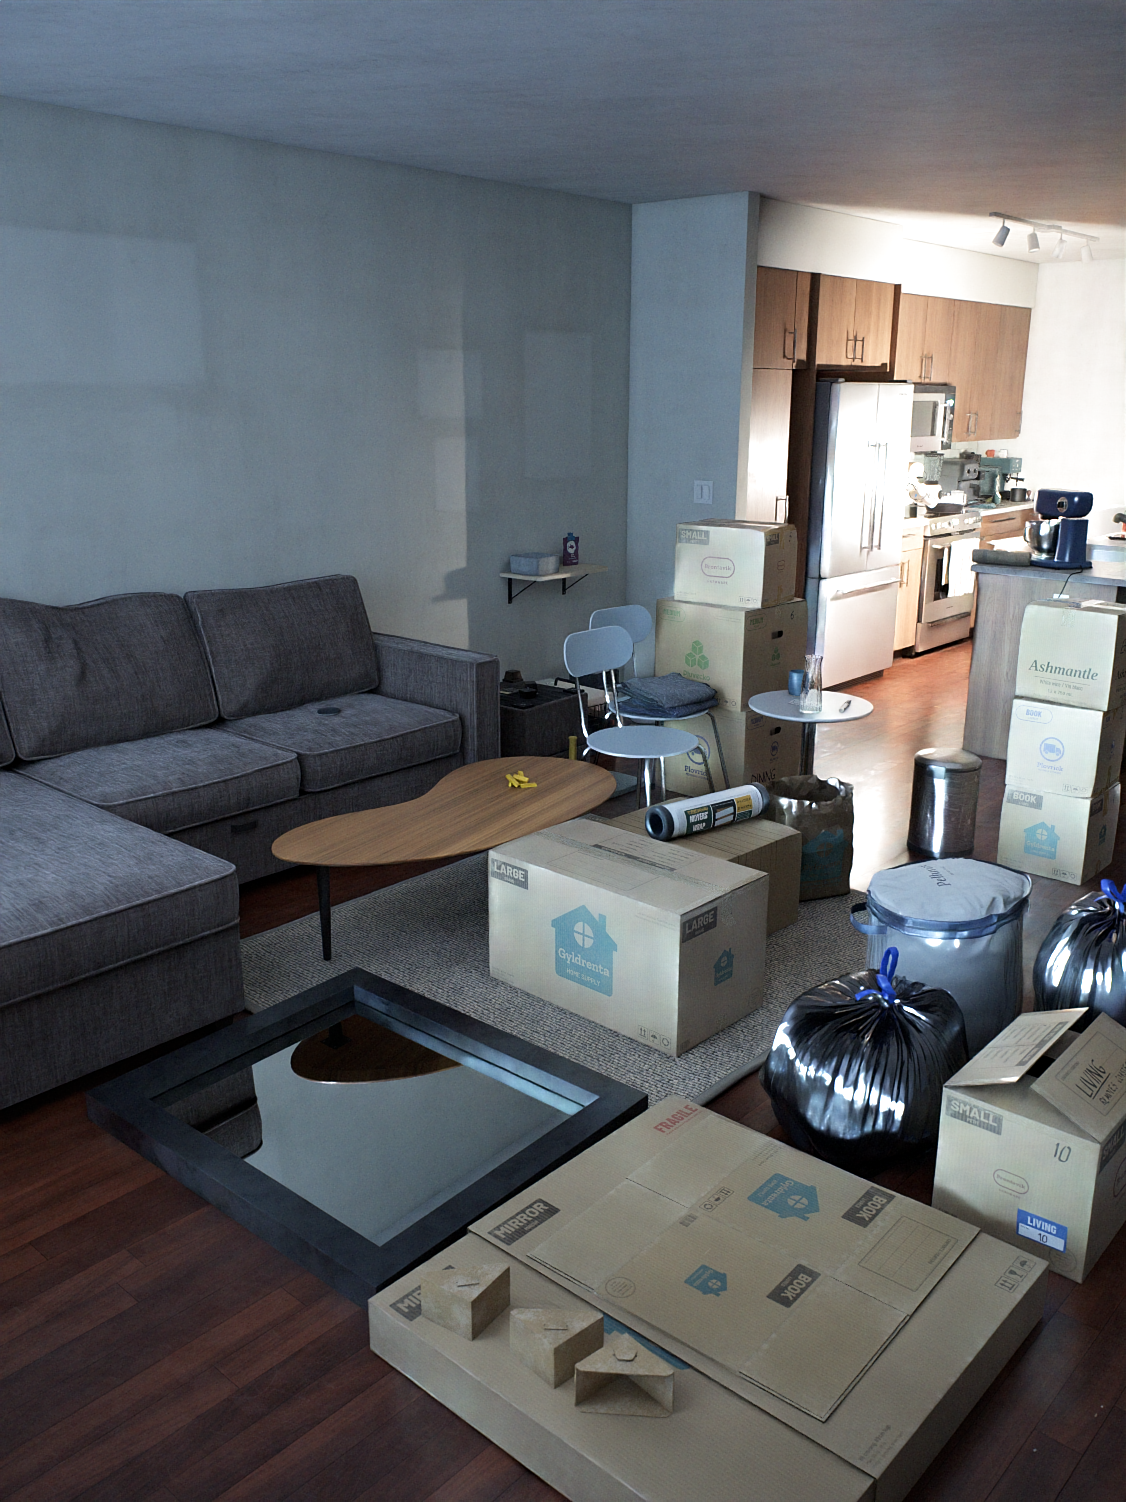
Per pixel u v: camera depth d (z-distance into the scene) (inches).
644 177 219.93
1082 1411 86.29
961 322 336.91
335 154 198.44
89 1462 81.87
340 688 200.62
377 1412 85.97
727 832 159.96
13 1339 92.43
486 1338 86.59
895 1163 112.77
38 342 169.57
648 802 174.31
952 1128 103.23
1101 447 363.06
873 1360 84.11
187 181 181.02
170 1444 83.29
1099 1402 87.07
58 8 123.42
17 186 163.82
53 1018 120.29
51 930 117.48
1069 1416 85.86
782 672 212.17
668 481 259.44
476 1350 85.50
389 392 215.14
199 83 153.50
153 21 127.66
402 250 211.59
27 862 130.52
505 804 160.99
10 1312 95.13
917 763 188.29
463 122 175.29
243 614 189.13
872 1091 106.61
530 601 251.06
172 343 183.96
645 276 252.94
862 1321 87.45
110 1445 83.20
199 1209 107.16
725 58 140.98
